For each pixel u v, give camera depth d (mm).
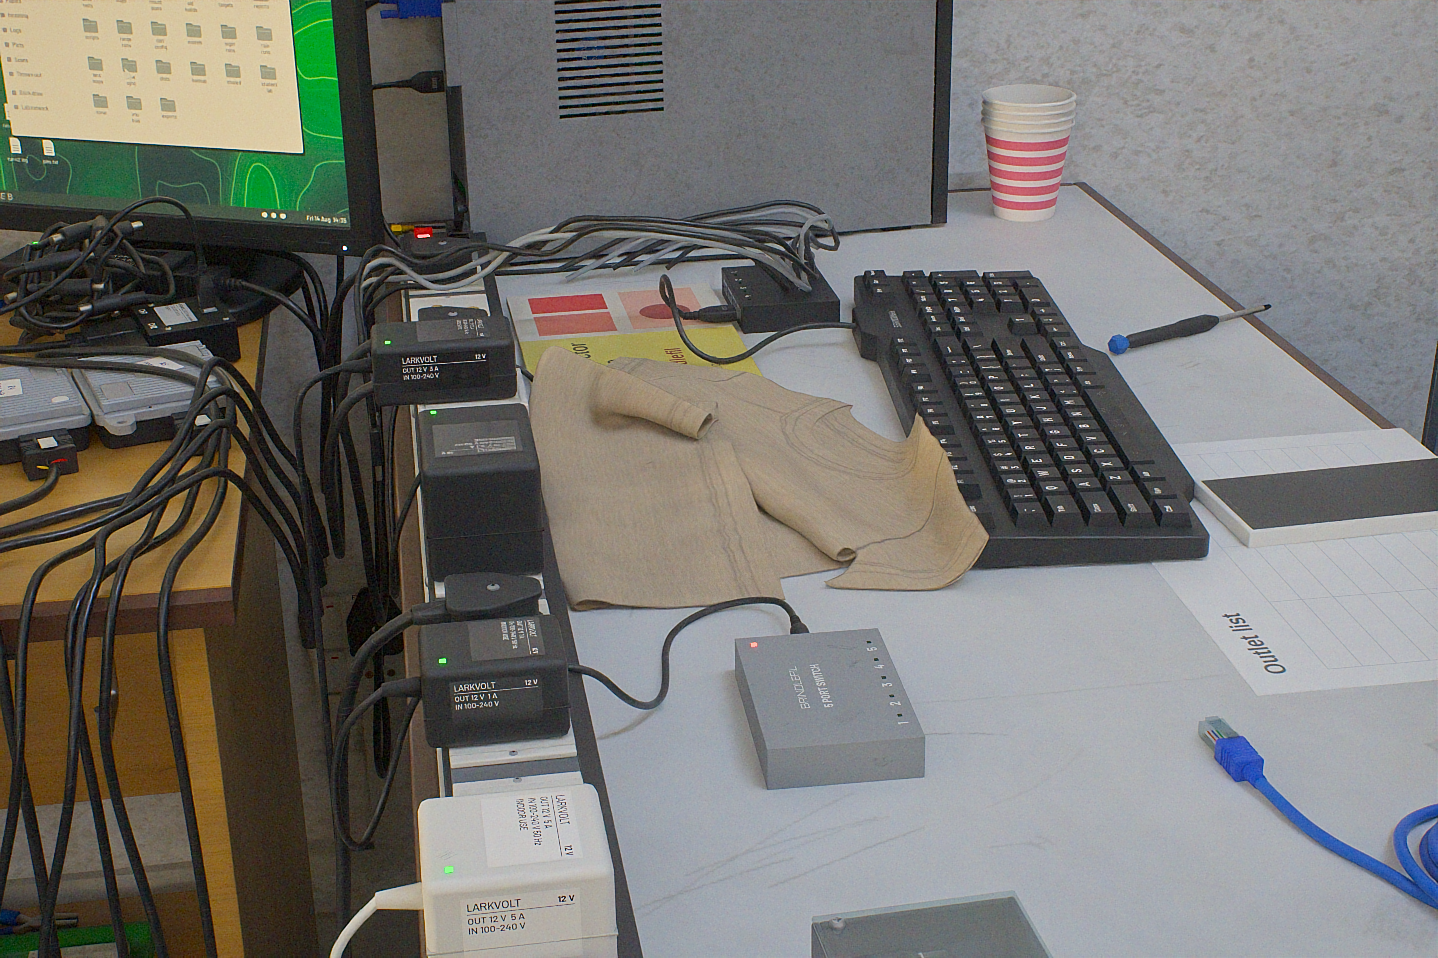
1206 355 1370
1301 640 996
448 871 667
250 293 1538
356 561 1821
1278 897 801
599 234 1350
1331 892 804
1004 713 936
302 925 1738
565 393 1245
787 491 1122
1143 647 993
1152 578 1062
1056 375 1271
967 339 1330
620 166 1564
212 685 1176
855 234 1642
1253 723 925
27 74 1520
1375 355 1910
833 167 1610
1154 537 1071
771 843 841
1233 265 1851
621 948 707
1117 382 1284
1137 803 865
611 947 681
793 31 1561
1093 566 1076
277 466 1296
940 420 1195
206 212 1521
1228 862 824
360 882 1947
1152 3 1746
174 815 1888
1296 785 876
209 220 1519
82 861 1890
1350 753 899
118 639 1711
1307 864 822
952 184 1779
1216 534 1109
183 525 1180
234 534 1178
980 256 1583
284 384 1749
